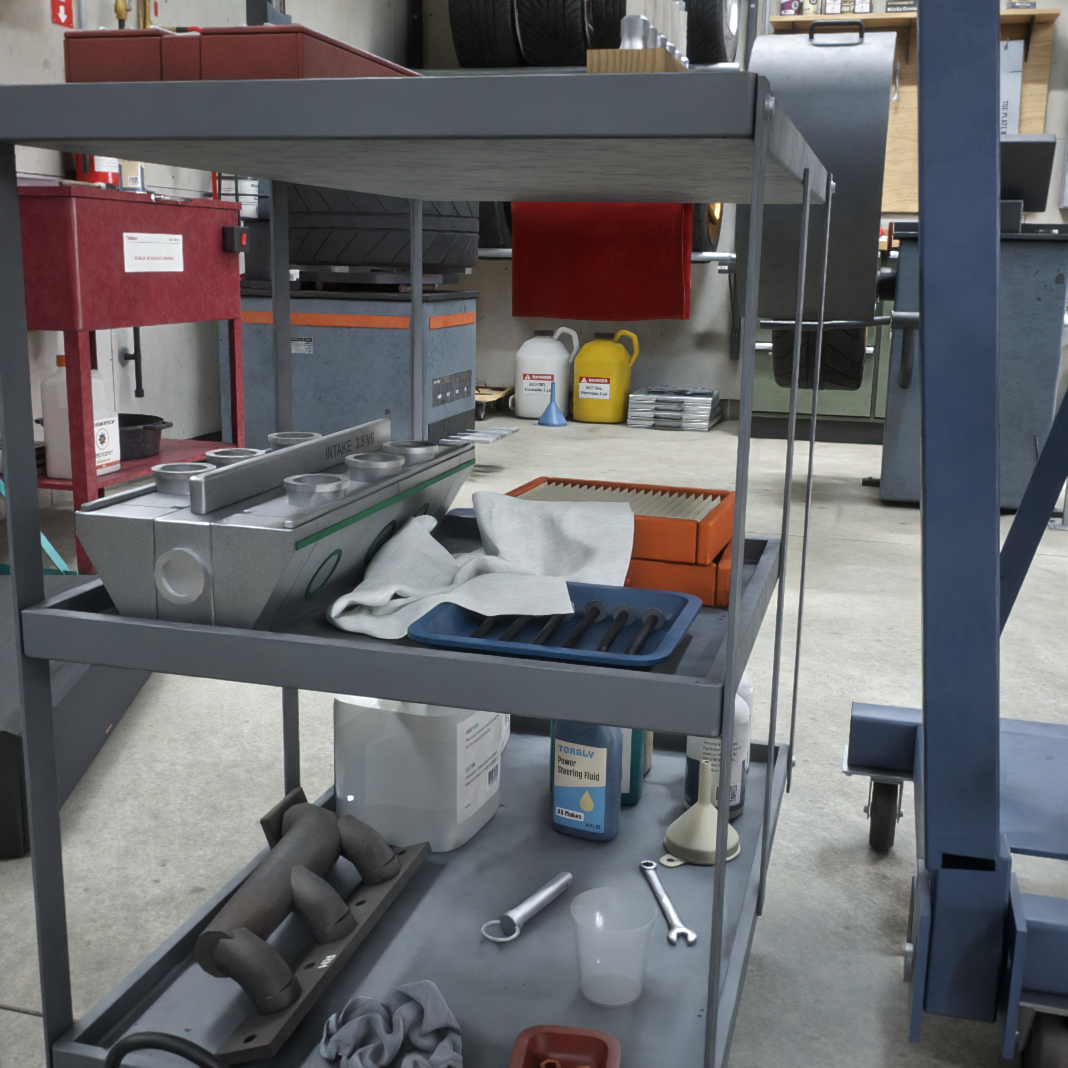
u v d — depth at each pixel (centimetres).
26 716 87.1
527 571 95.5
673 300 150.8
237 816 173.0
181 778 185.1
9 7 343.7
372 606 92.9
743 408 69.4
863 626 269.9
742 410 69.5
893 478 400.1
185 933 108.2
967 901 105.0
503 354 640.2
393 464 98.1
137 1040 79.2
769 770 114.1
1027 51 542.6
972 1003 106.0
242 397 362.5
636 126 67.8
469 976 106.5
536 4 528.9
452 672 77.4
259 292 430.6
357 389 429.2
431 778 126.1
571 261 152.6
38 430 369.2
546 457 488.7
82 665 185.2
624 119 67.9
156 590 84.4
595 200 142.0
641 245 149.9
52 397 298.4
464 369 459.4
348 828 119.1
